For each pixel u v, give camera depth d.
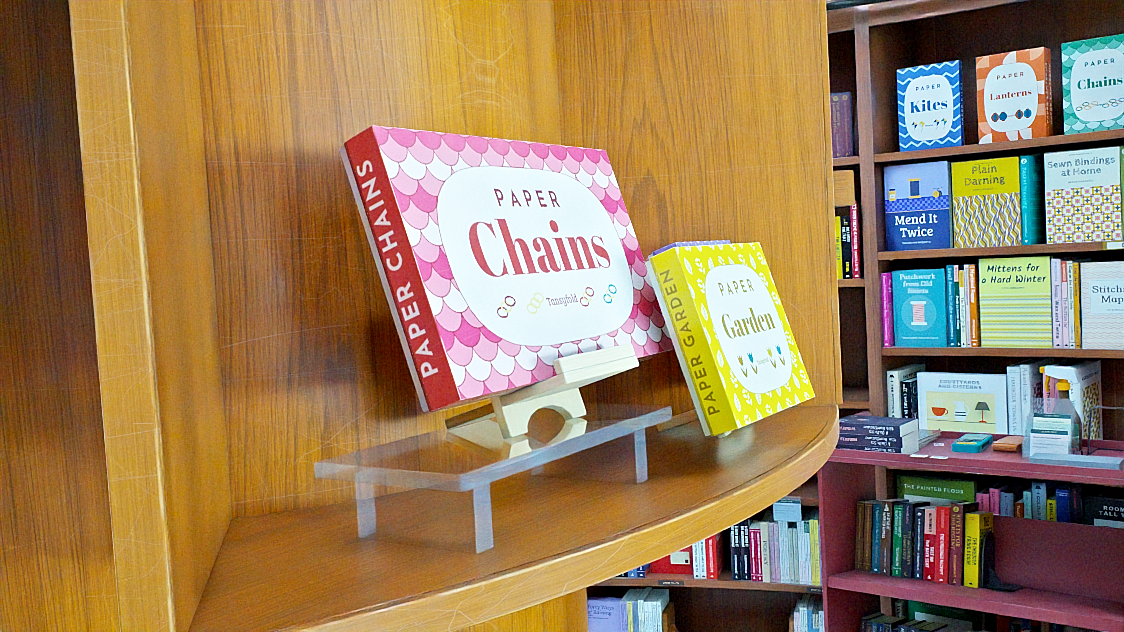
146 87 0.469
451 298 0.592
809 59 1.011
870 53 3.224
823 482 2.933
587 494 0.709
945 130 3.186
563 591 0.565
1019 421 3.079
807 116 1.014
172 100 0.550
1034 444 2.731
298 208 0.707
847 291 3.633
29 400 0.682
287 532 0.652
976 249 3.098
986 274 3.107
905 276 3.249
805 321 1.024
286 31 0.700
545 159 0.729
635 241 0.796
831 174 1.019
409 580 0.539
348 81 0.722
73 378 0.680
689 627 3.890
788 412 1.001
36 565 0.689
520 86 0.852
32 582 0.690
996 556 2.974
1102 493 3.158
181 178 0.564
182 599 0.471
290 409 0.708
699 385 0.738
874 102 3.243
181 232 0.549
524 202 0.688
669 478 0.744
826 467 2.950
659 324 0.781
